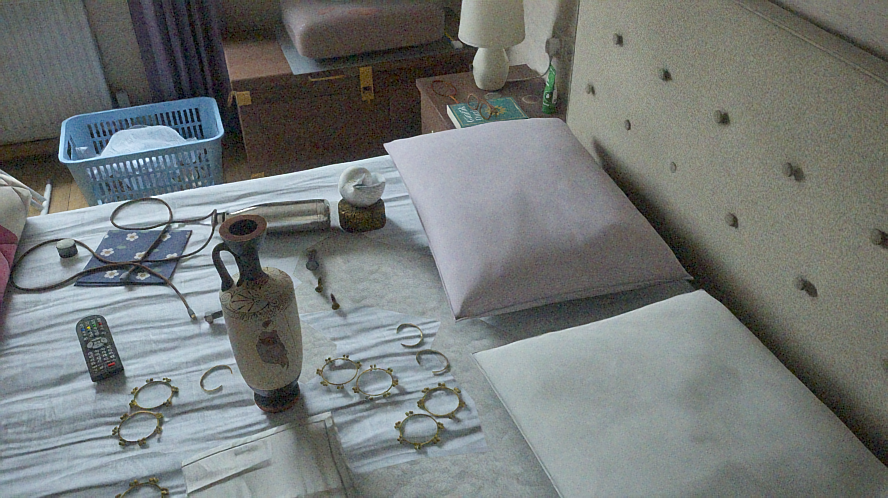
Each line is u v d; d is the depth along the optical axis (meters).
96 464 1.208
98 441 1.244
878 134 1.097
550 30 2.318
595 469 1.054
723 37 1.395
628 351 1.212
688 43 1.500
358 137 2.823
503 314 1.488
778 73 1.275
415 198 1.681
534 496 1.155
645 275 1.463
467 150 1.724
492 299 1.397
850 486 1.006
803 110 1.233
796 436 1.065
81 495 1.162
